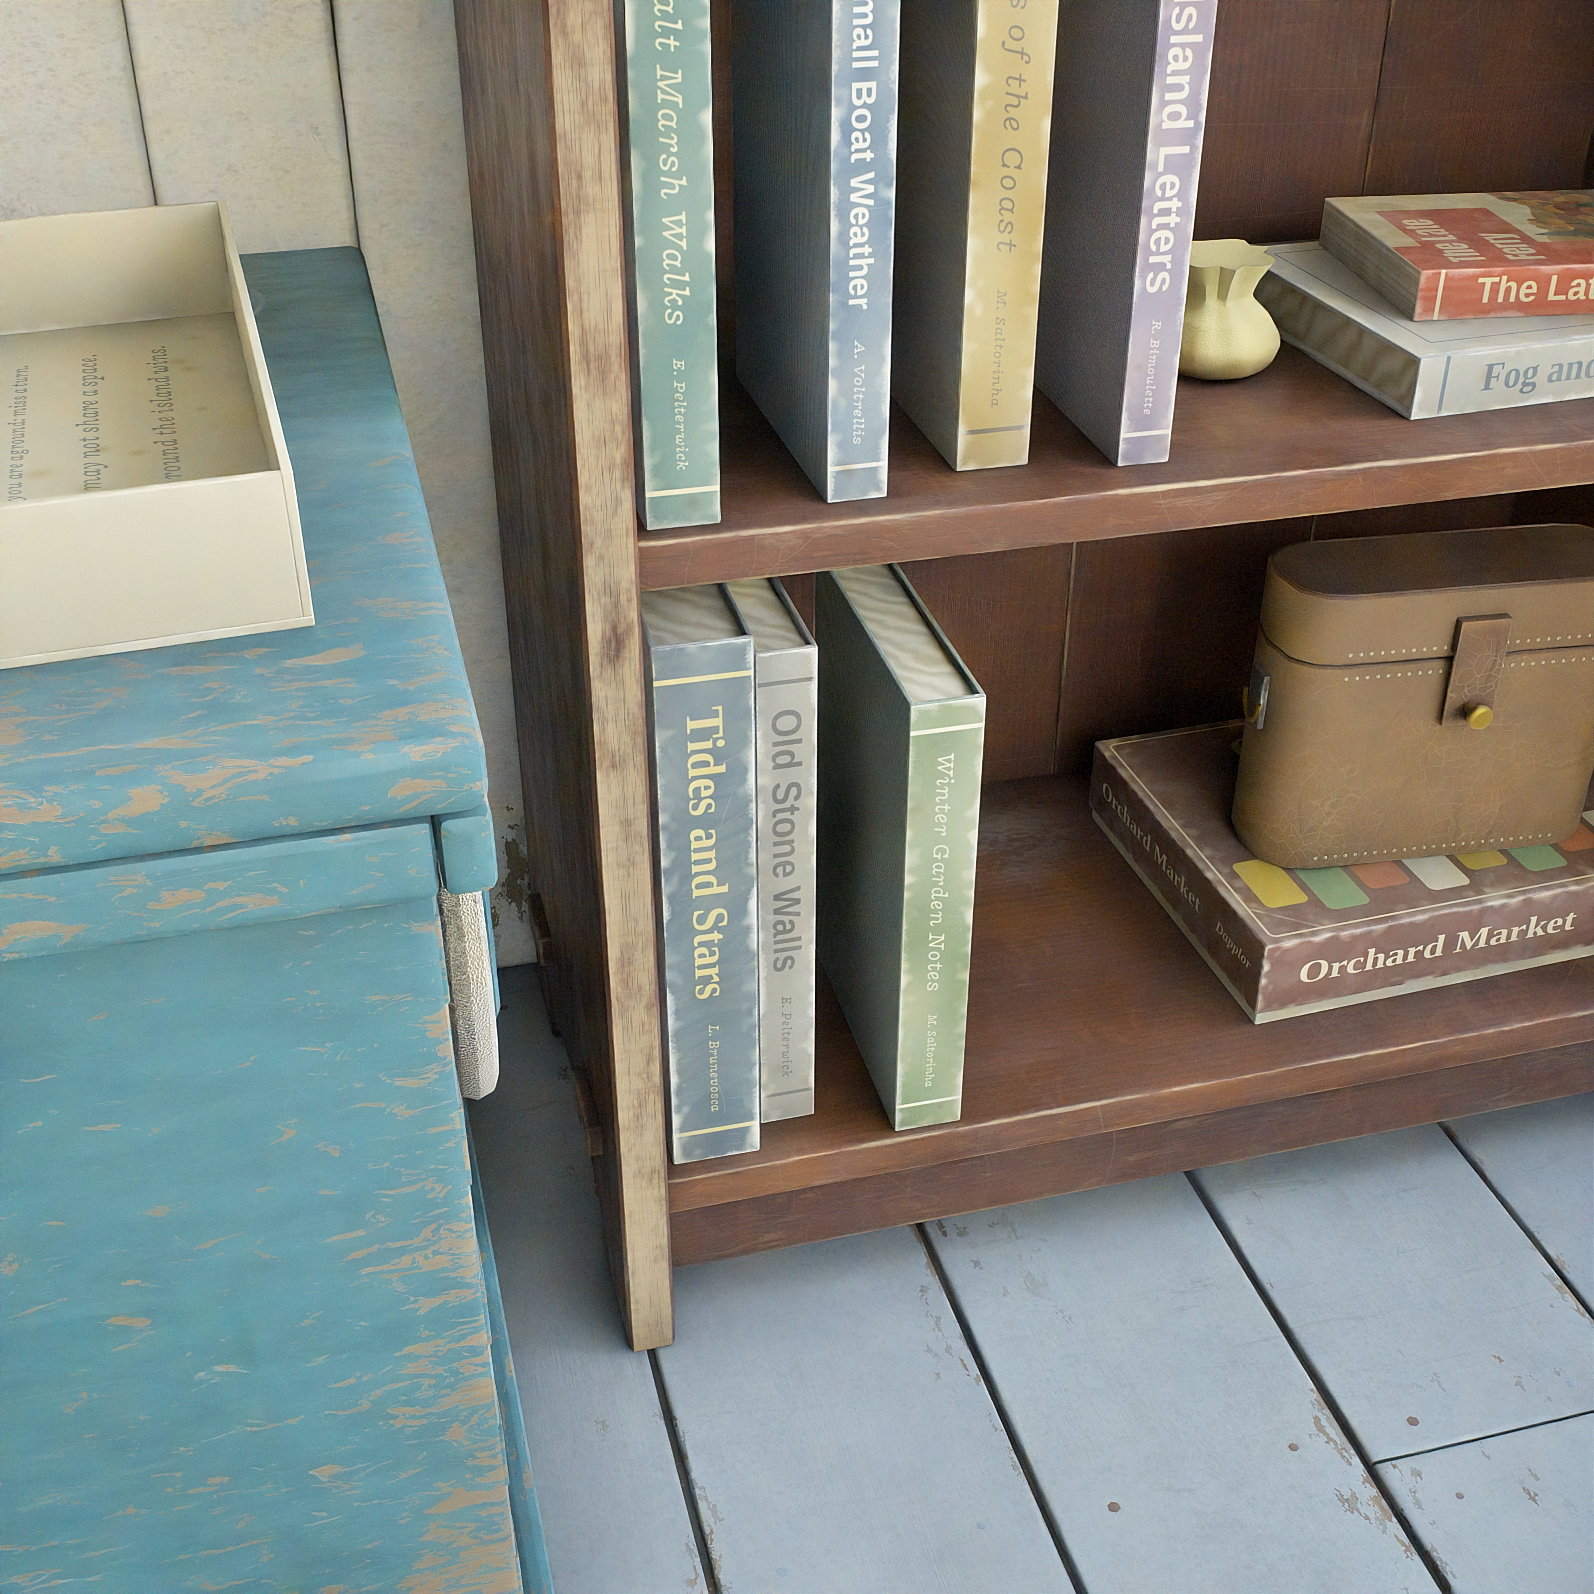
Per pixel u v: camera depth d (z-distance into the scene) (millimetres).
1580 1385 887
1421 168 1003
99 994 500
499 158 754
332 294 760
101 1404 574
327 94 870
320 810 470
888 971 856
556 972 1012
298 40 855
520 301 750
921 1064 867
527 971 1151
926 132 724
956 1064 872
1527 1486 840
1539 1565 806
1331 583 906
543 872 1005
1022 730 1127
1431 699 931
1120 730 1145
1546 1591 796
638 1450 858
